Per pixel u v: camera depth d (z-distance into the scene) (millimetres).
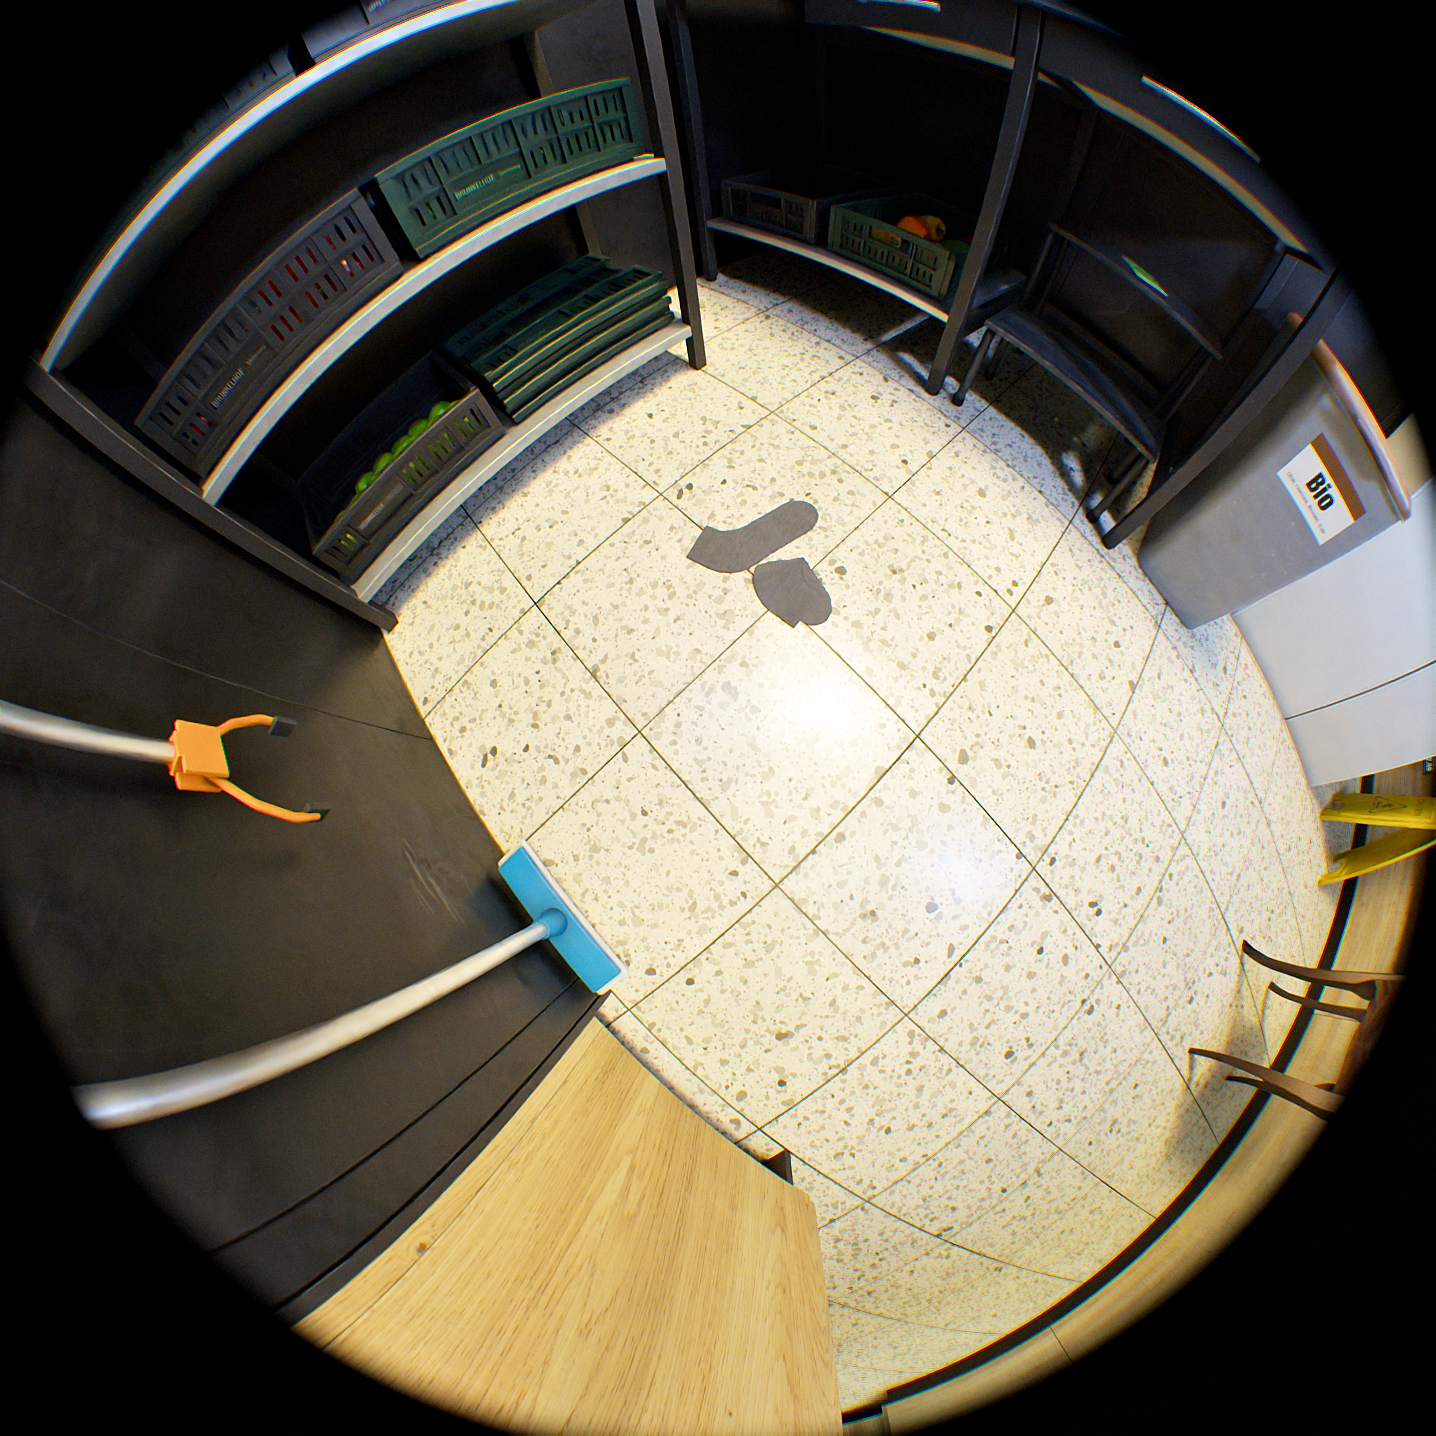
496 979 390
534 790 640
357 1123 134
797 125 598
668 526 732
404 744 580
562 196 358
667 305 678
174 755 156
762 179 666
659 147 355
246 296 185
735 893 577
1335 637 259
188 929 121
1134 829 517
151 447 214
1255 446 251
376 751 499
